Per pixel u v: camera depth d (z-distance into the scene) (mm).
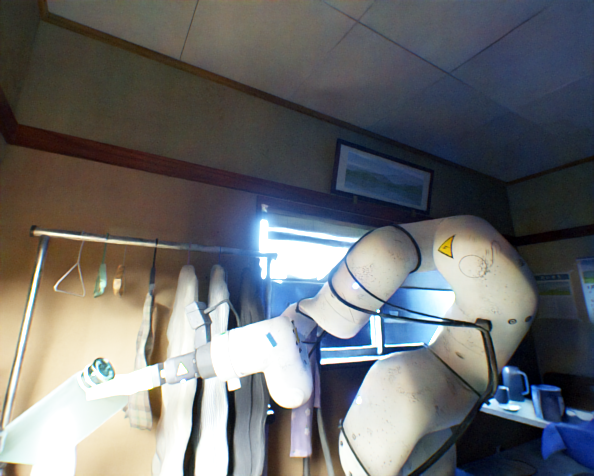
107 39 1397
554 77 1634
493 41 1423
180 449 784
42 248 899
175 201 1413
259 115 1745
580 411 1596
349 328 462
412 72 1613
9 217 1113
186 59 1546
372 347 1894
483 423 2092
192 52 1504
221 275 1059
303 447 1084
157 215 1362
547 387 1536
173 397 853
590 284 2358
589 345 2320
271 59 1540
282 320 507
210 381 936
